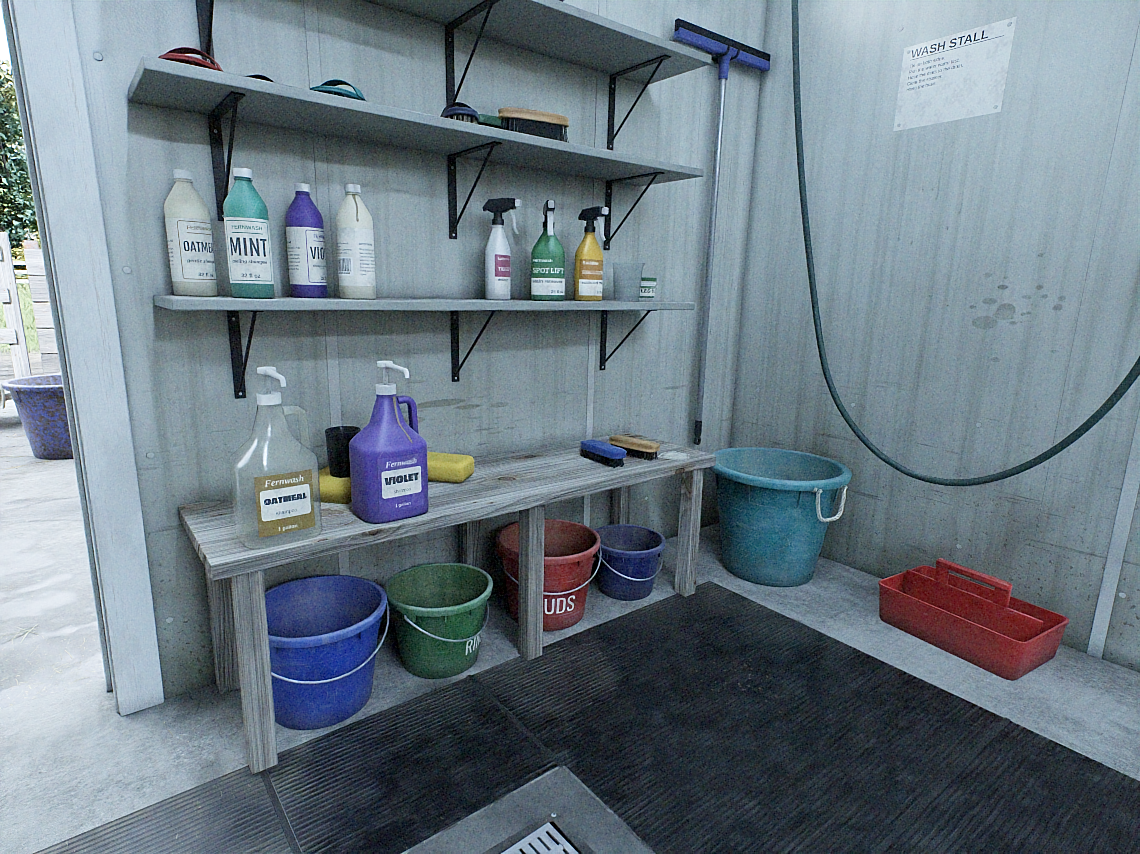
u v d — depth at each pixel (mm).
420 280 1745
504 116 1606
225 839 1162
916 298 2082
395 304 1434
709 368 2563
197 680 1581
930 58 1974
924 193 2029
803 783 1320
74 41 1227
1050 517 1866
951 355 2020
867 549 2309
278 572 1653
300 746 1393
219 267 1448
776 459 2452
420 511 1441
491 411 1963
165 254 1382
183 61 1154
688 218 2335
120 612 1442
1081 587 1829
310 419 1631
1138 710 1594
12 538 2475
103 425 1359
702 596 2110
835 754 1405
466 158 1763
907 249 2086
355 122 1405
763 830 1203
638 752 1394
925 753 1417
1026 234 1834
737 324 2621
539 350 2032
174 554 1498
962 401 2010
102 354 1336
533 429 2075
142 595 1462
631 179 2011
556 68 1885
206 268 1341
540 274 1787
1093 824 1245
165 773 1316
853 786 1316
